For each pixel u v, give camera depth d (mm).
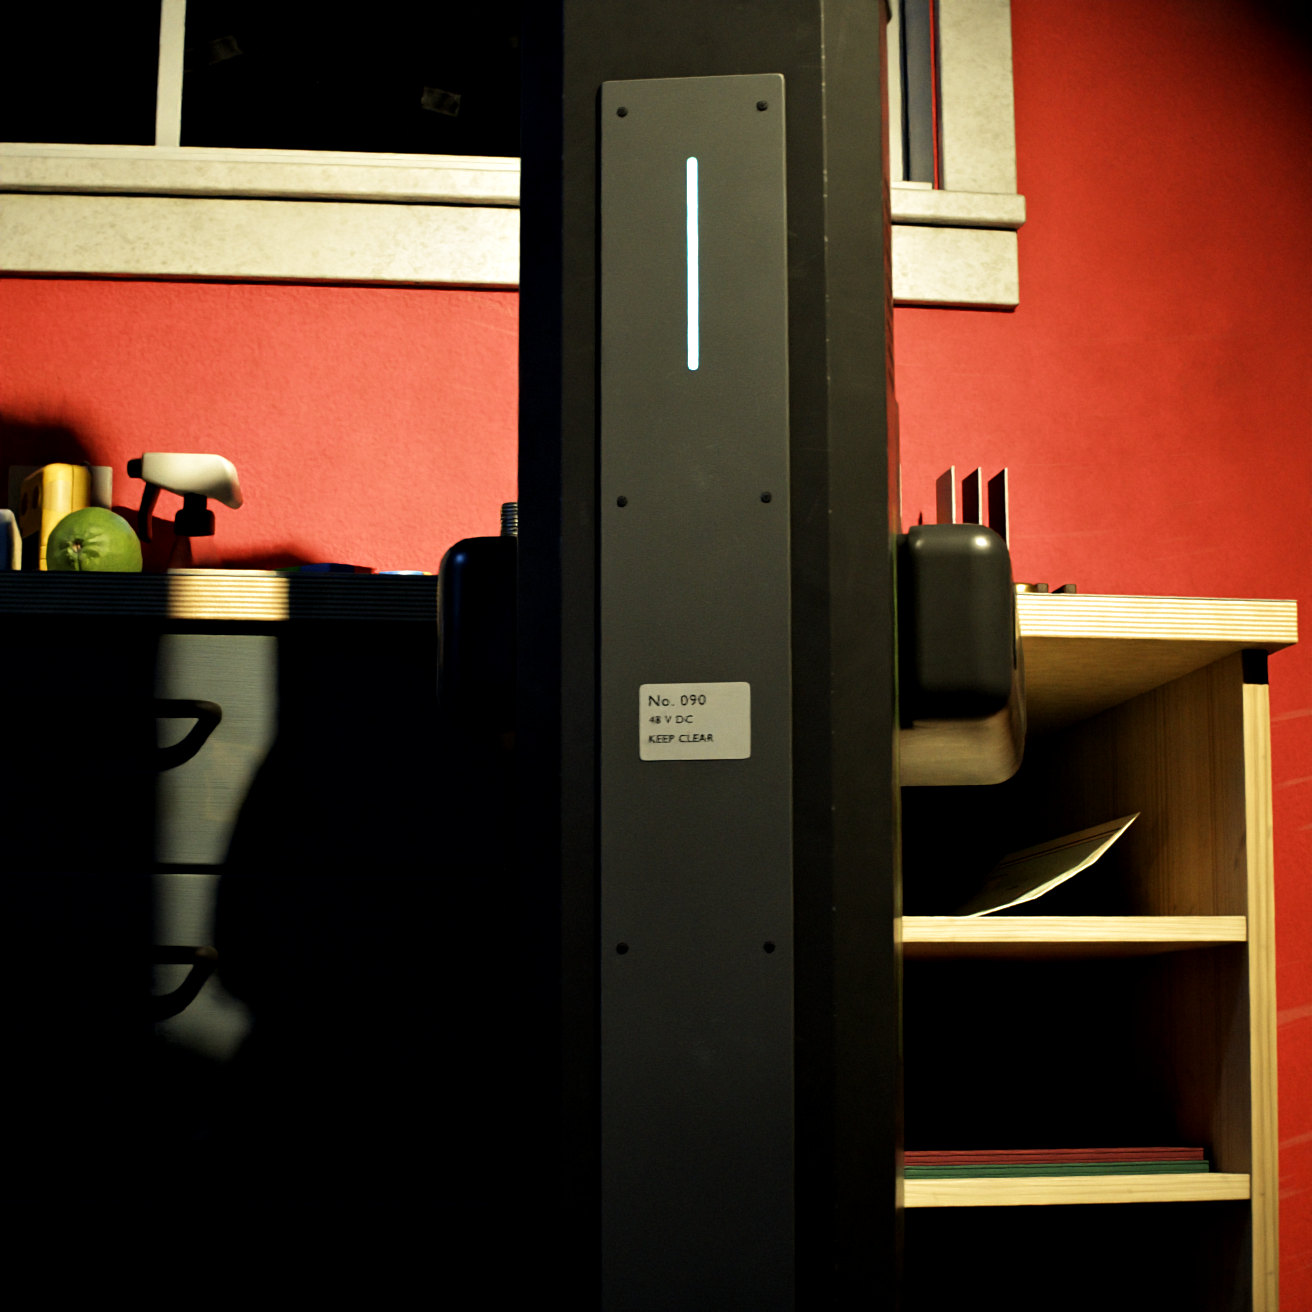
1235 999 1924
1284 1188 2481
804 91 1289
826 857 1242
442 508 2453
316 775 1807
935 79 2572
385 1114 1785
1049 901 2360
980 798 2467
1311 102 2625
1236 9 2627
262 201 2452
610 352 1282
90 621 1806
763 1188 1224
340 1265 1768
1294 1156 2486
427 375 2467
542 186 1310
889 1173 1240
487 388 2473
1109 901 2203
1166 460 2555
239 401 2440
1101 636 1884
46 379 2418
